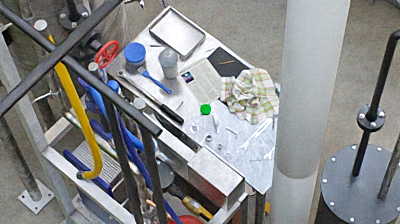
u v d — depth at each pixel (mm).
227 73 4393
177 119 4276
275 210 3819
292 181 3473
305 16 2494
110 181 4228
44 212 5092
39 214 5088
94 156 3688
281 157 3349
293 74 2793
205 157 3906
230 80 4375
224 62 4417
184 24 4509
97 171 3849
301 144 3181
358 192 4000
